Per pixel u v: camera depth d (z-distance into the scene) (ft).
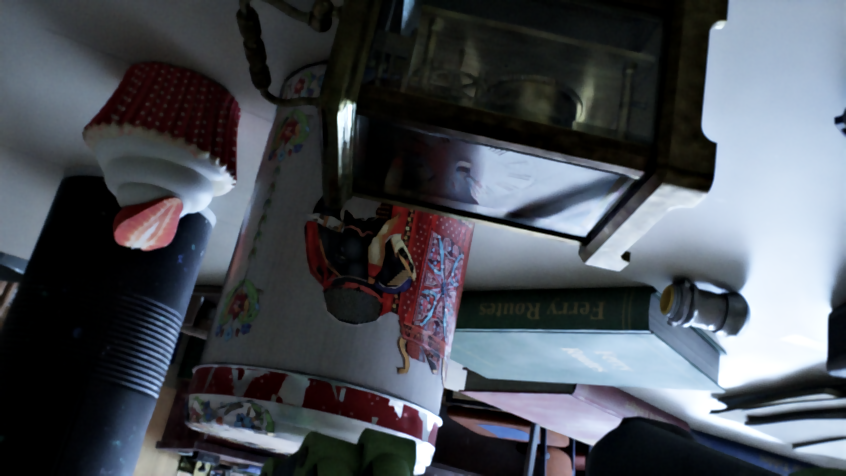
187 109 1.178
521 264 1.708
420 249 1.020
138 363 1.590
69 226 1.610
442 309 1.041
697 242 1.427
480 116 0.756
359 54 0.757
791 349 1.882
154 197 1.172
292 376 0.924
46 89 1.366
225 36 1.099
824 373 2.006
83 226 1.604
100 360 1.534
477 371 2.330
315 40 1.064
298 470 0.735
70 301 1.547
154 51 1.176
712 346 1.956
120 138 1.149
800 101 0.985
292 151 1.061
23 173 1.784
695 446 0.325
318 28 0.806
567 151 0.761
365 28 0.767
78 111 1.423
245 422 0.920
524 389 2.577
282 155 1.071
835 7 0.827
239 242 1.072
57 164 1.690
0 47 1.259
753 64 0.936
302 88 1.107
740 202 1.256
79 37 1.182
